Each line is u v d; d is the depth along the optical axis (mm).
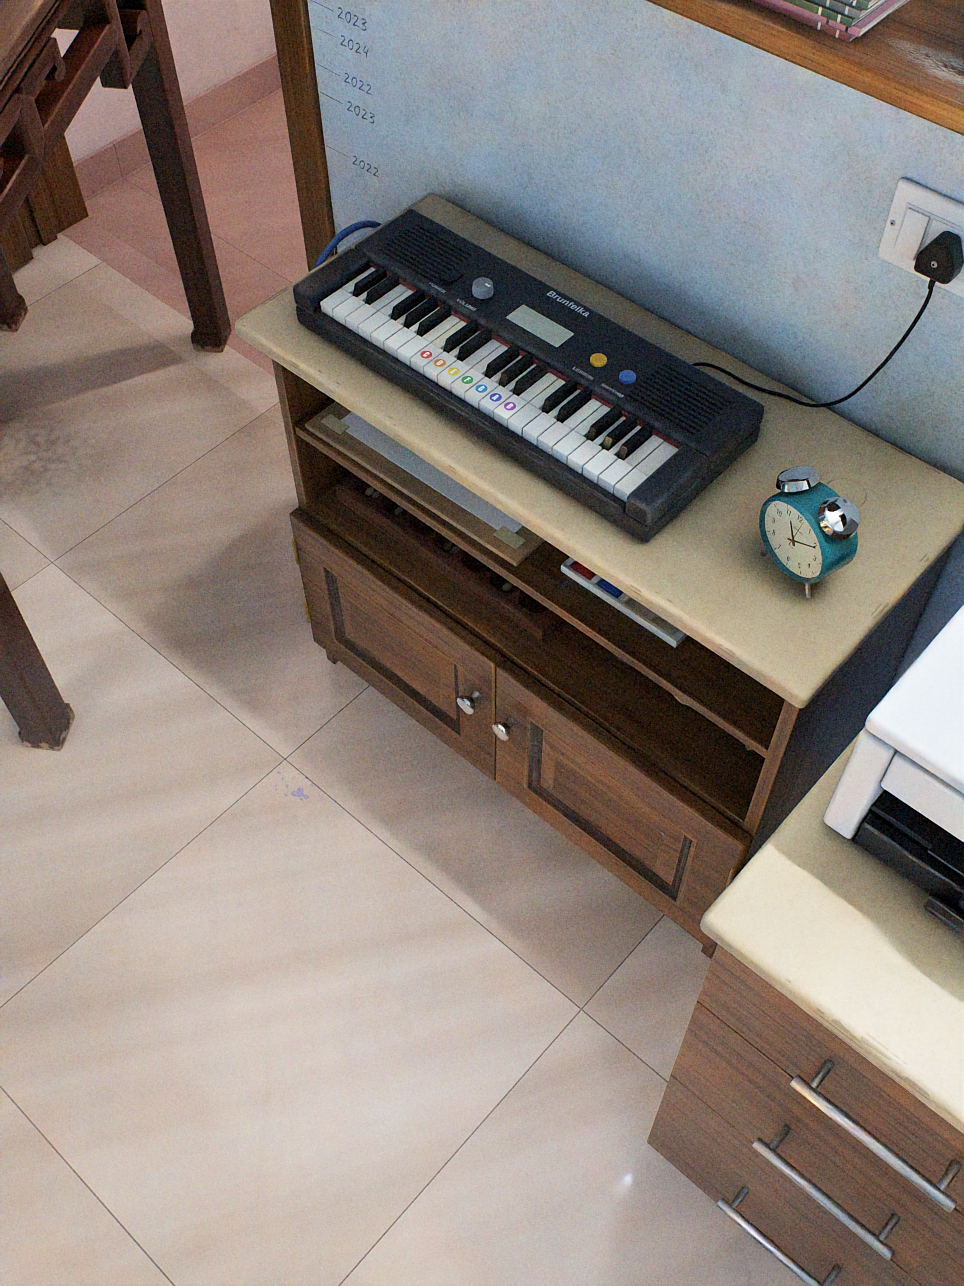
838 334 1360
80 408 2456
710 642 1239
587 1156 1641
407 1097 1687
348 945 1812
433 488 1582
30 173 1681
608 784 1634
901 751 938
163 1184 1626
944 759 918
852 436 1388
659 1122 1494
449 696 1811
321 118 1748
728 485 1347
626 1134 1656
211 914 1841
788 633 1233
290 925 1830
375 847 1902
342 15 1588
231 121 3021
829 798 1093
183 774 1978
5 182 1639
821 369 1408
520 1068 1707
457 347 1410
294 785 1965
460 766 1982
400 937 1818
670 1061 1711
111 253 2735
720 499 1336
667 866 1665
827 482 1348
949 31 931
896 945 1015
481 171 1591
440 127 1592
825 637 1230
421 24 1503
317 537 1771
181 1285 1557
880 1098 1044
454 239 1503
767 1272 1559
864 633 1235
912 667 967
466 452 1379
